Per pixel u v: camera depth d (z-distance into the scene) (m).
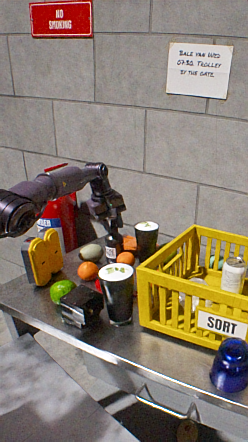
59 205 0.909
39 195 0.422
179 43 0.702
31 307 0.568
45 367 0.542
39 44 0.807
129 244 0.900
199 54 0.701
